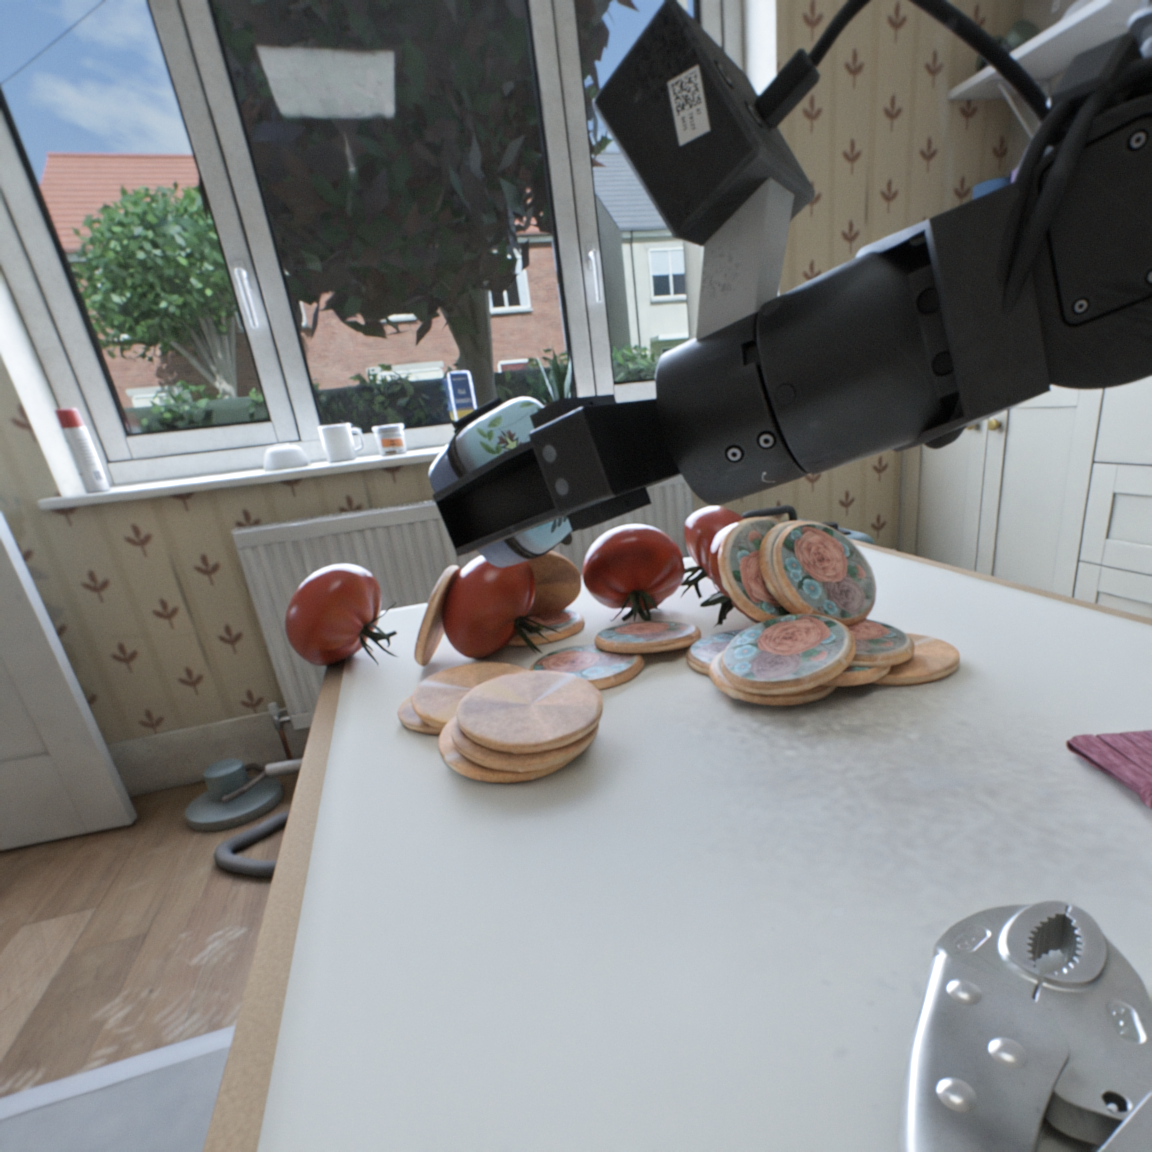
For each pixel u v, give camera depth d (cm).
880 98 200.2
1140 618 48.2
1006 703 38.4
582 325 213.1
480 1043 21.2
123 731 196.2
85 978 133.6
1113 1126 15.9
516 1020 21.9
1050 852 26.6
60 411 166.7
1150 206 15.6
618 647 49.0
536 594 58.6
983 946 20.7
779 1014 21.0
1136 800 29.1
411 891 28.4
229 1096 20.4
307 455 202.5
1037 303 17.1
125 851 174.3
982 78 193.4
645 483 21.9
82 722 173.1
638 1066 19.9
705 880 27.2
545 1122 18.6
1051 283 16.8
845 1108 18.1
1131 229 15.8
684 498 213.3
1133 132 15.2
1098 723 35.3
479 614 49.0
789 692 39.0
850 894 25.6
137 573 184.1
